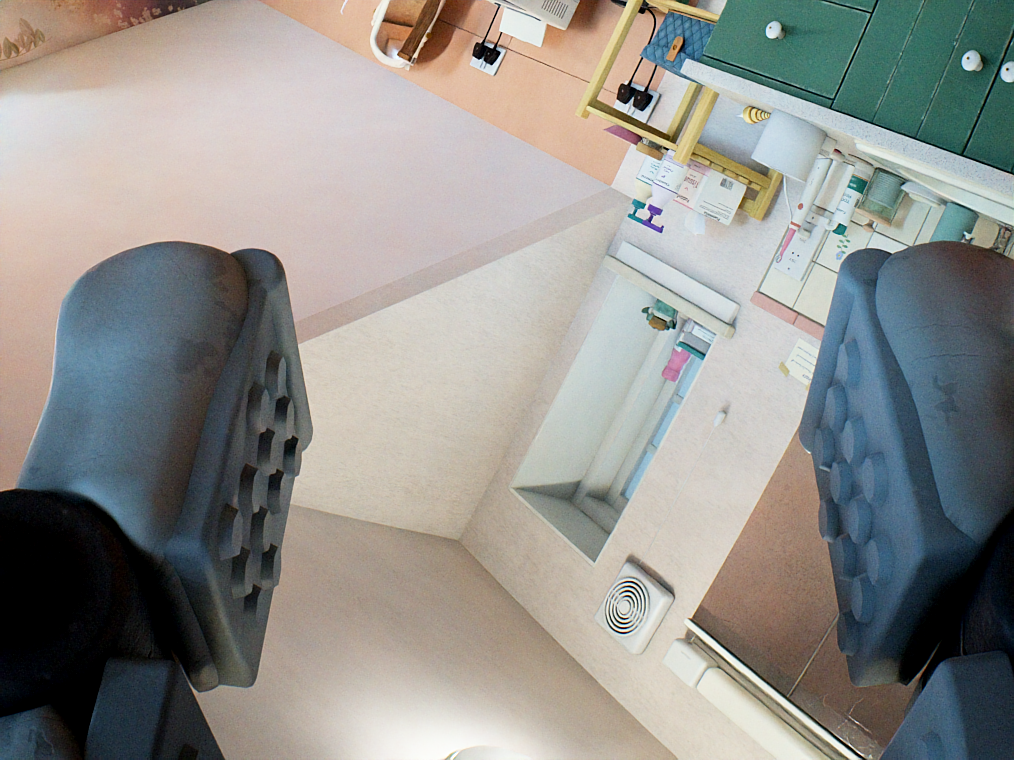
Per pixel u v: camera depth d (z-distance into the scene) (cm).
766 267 285.7
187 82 488.8
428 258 322.8
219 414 6.7
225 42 527.6
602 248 329.8
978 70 204.0
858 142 220.7
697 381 287.3
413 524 319.6
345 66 471.9
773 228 288.9
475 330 316.4
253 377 7.1
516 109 388.9
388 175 375.0
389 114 419.7
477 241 326.5
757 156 238.0
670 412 330.3
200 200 382.7
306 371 296.6
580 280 328.5
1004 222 222.9
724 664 242.1
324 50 493.7
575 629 281.2
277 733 191.9
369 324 302.0
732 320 286.3
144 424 6.5
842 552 6.9
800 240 278.3
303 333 298.8
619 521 286.6
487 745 205.2
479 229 332.5
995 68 201.3
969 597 5.9
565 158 360.8
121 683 5.3
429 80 435.0
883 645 6.3
